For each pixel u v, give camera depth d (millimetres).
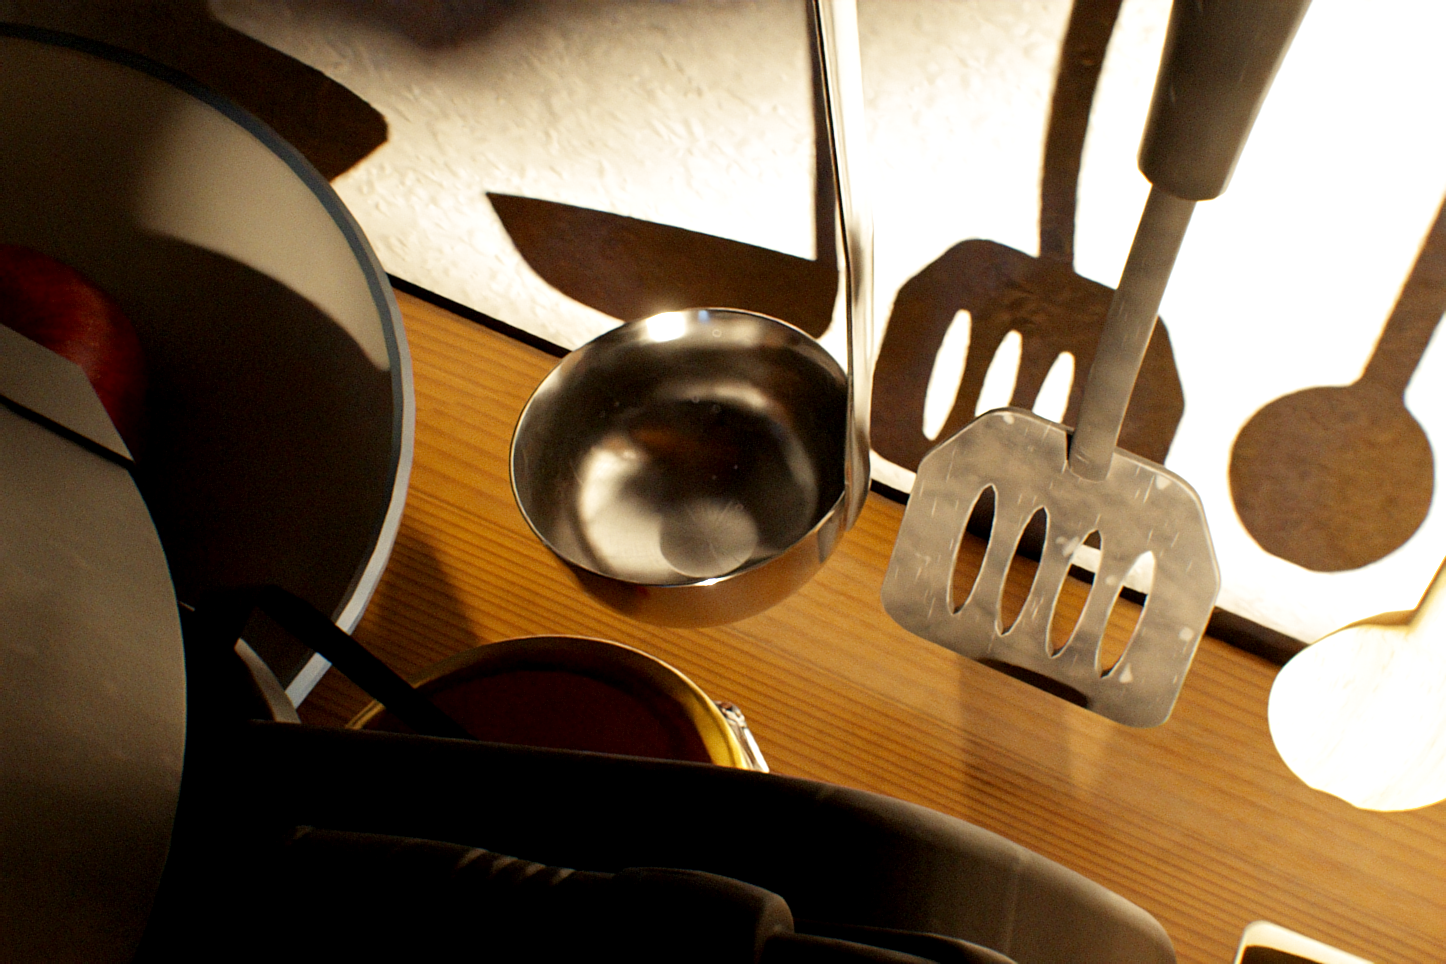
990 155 602
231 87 713
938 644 664
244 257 680
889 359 678
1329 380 611
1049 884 237
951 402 681
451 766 232
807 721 677
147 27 708
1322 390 615
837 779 669
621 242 690
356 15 664
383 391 634
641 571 648
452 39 655
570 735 345
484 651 358
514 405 724
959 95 591
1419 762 596
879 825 220
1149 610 617
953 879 224
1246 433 639
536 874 208
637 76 635
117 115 684
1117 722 656
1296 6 434
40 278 635
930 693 685
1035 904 235
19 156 694
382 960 211
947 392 678
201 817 250
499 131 676
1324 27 530
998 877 230
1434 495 626
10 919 190
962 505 618
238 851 247
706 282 687
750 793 221
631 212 678
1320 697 594
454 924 207
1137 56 558
